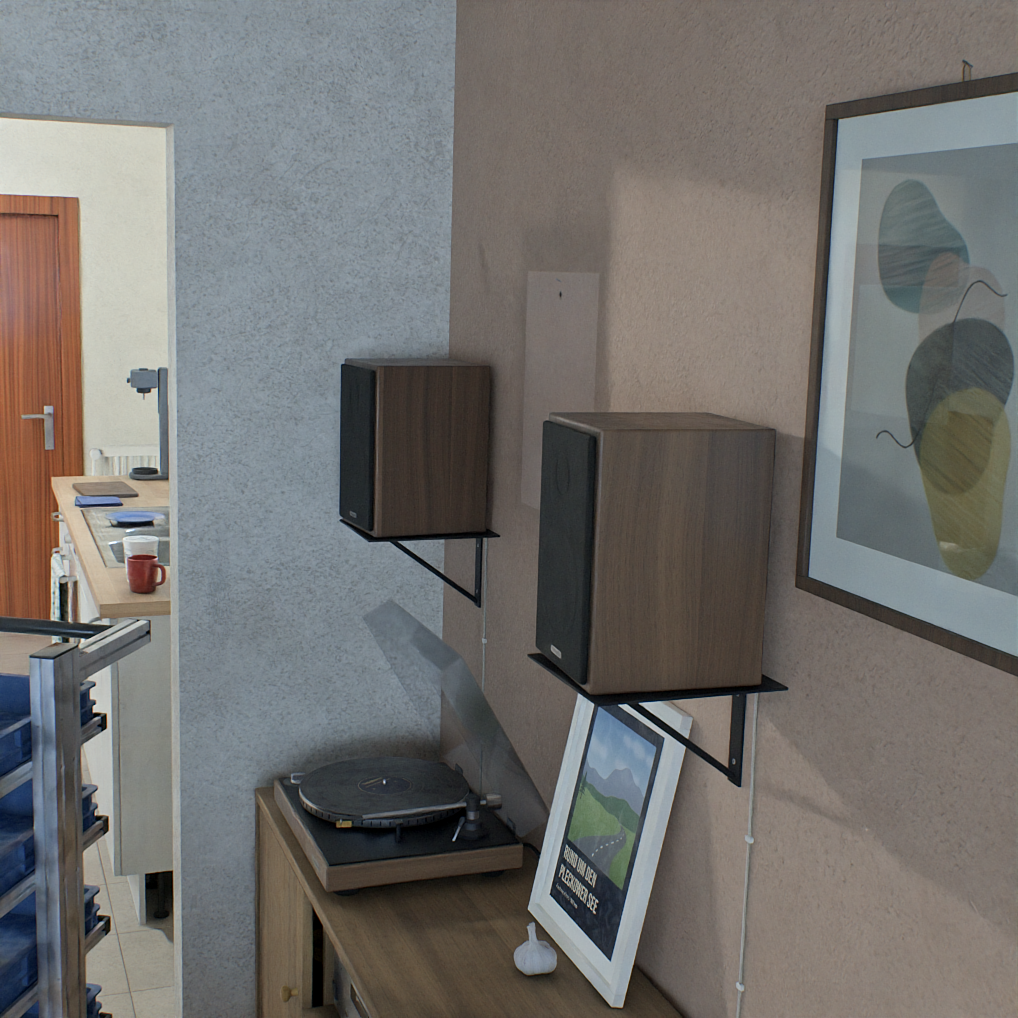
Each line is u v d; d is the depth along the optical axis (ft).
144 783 12.633
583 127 7.283
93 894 8.025
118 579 13.191
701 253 6.155
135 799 12.628
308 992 7.975
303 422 9.187
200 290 8.822
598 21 7.072
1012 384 4.282
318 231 9.017
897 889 4.971
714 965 6.245
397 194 9.155
